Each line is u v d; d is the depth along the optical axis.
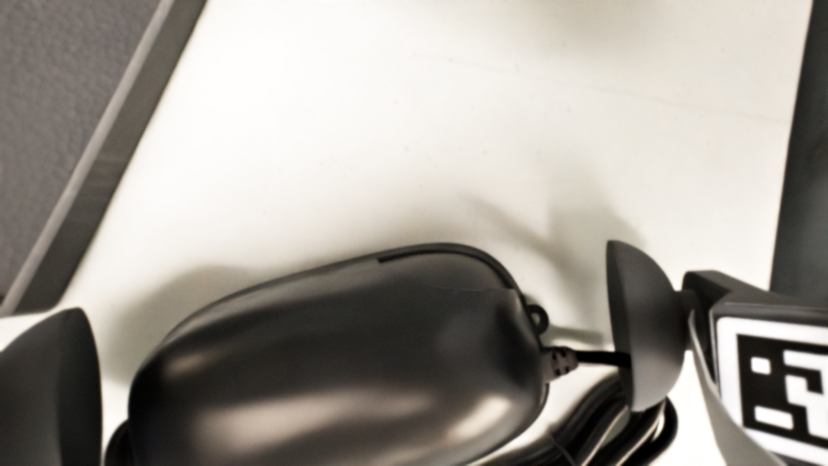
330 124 0.113
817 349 0.052
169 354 0.073
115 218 0.104
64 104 0.100
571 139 0.119
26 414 0.058
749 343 0.056
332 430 0.068
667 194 0.119
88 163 0.094
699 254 0.117
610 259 0.104
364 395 0.069
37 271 0.091
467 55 0.120
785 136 0.125
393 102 0.115
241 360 0.070
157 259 0.103
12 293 0.089
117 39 0.104
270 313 0.078
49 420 0.059
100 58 0.103
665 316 0.074
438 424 0.071
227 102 0.111
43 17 0.103
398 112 0.115
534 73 0.121
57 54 0.102
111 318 0.101
